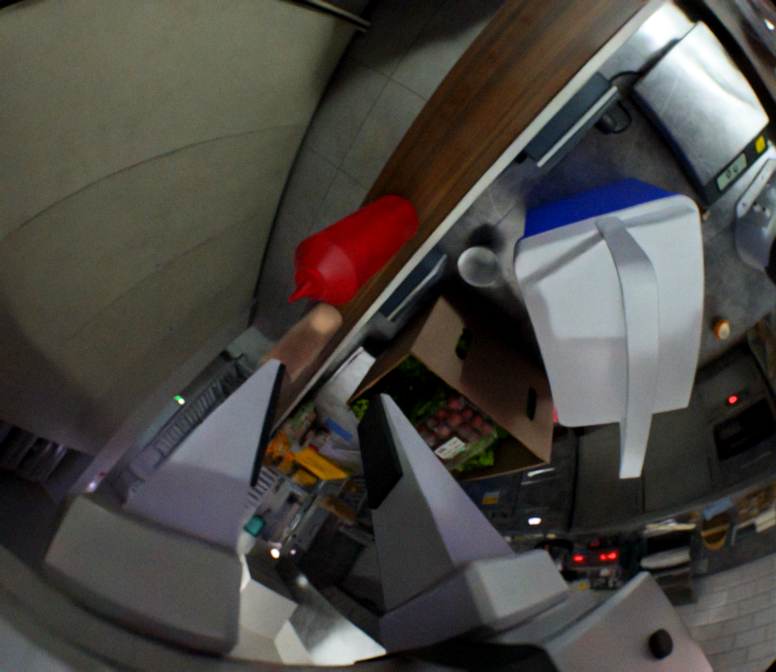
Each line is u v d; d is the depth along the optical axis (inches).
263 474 120.18
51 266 19.35
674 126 7.21
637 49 6.33
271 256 85.51
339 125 50.41
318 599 68.89
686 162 8.34
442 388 22.41
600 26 4.69
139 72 14.07
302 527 163.75
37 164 10.35
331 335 22.68
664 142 9.30
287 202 69.41
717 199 8.27
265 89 32.35
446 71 35.60
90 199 20.35
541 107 8.85
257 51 24.38
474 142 11.39
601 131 10.39
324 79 40.30
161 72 16.43
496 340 23.37
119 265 32.47
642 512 34.62
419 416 21.51
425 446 2.63
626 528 36.00
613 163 12.32
